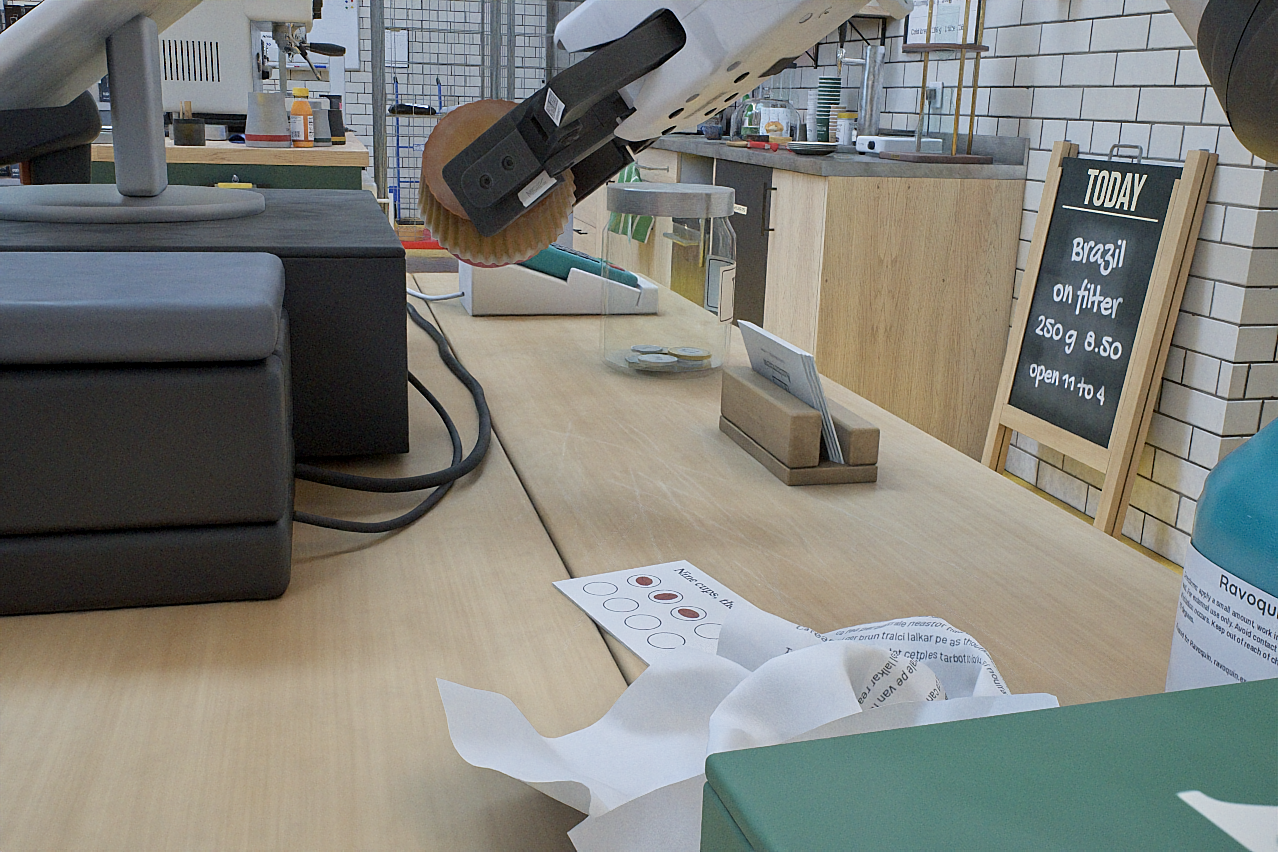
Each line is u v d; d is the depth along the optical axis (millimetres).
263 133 3083
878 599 425
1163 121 3021
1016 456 3714
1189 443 2968
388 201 3260
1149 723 129
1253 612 282
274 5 3519
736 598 420
